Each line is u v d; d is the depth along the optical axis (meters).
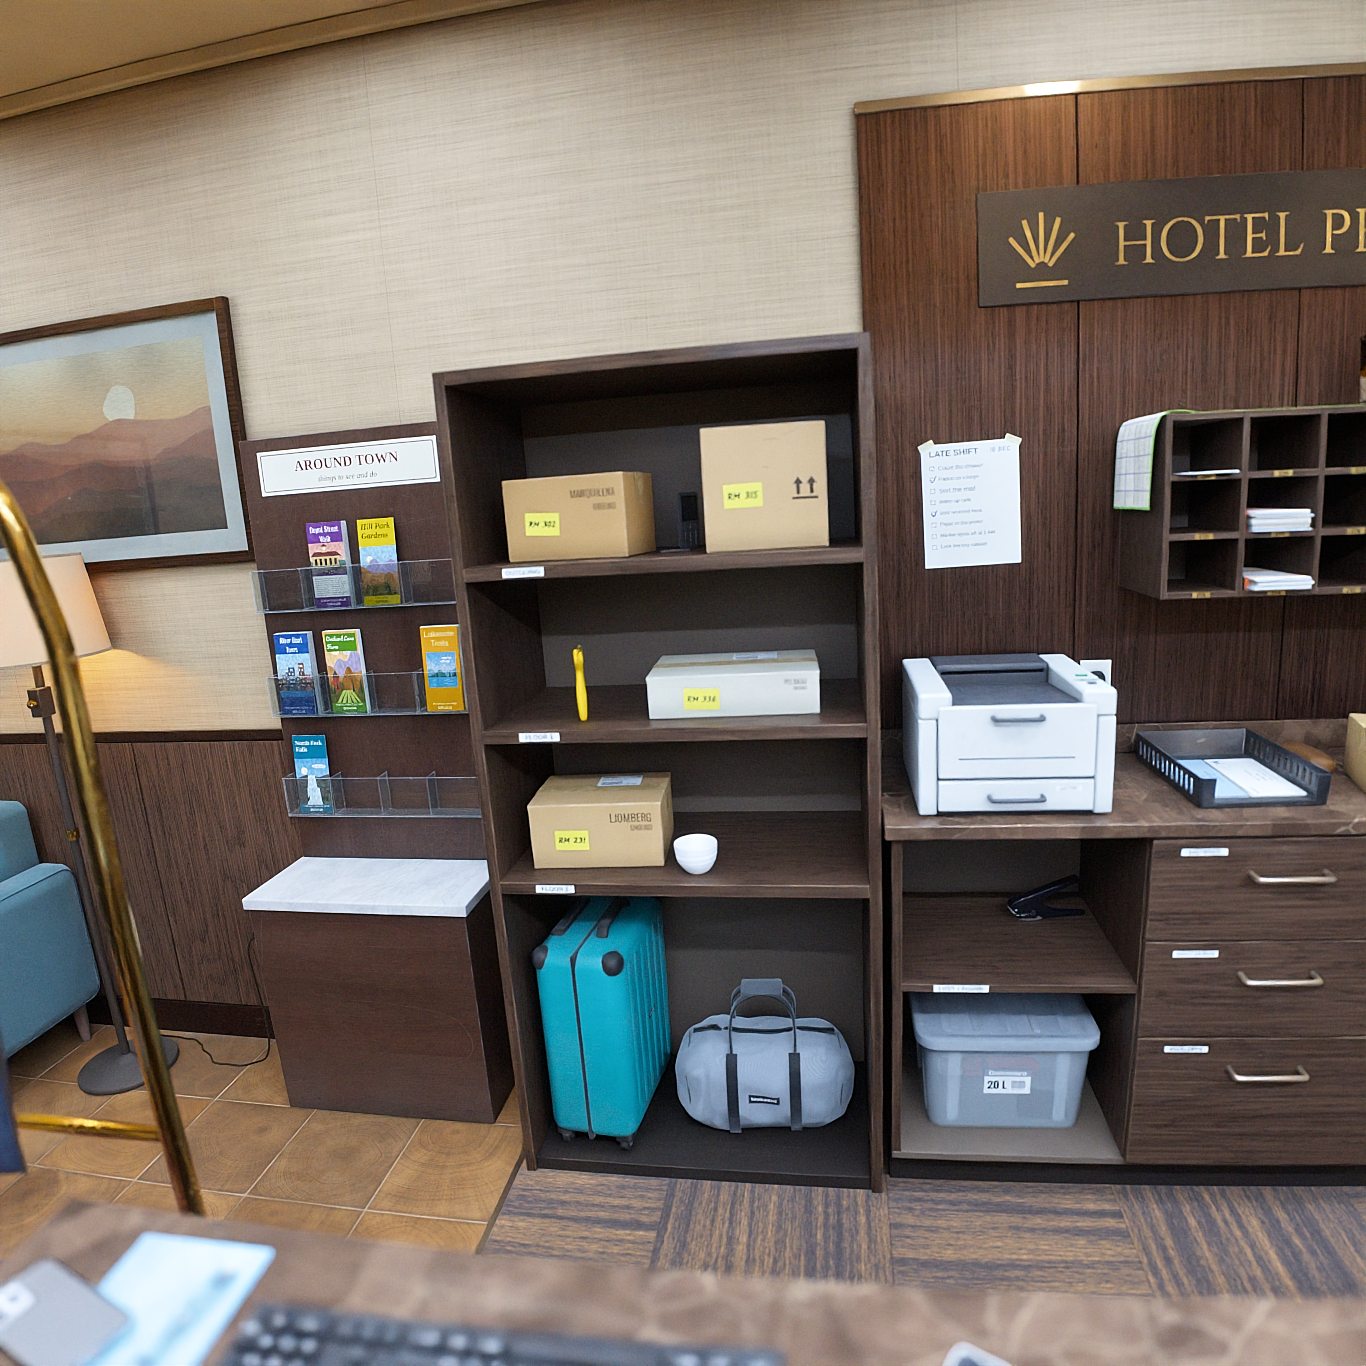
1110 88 1.738
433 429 2.108
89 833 1.193
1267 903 1.611
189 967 2.630
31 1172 2.072
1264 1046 1.672
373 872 2.301
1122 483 1.840
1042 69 1.773
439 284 2.071
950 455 1.955
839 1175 1.924
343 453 2.157
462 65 1.953
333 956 2.176
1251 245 1.758
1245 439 1.613
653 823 1.893
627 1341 0.642
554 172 1.975
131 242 2.169
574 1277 0.722
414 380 2.132
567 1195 1.960
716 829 2.110
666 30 1.871
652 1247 1.801
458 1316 0.688
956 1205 1.853
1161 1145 1.752
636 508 1.798
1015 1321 0.650
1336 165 1.703
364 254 2.084
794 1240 1.795
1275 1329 0.616
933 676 1.821
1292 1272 1.594
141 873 2.582
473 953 2.128
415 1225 1.889
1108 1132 1.872
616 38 1.891
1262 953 1.633
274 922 2.183
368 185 2.046
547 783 2.060
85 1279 0.727
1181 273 1.792
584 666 2.207
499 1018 2.276
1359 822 1.544
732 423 2.022
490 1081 2.199
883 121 1.828
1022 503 1.954
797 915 2.262
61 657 1.145
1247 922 1.625
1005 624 2.017
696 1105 2.049
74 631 2.182
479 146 1.987
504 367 1.643
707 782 2.222
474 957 2.133
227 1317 0.689
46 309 2.246
